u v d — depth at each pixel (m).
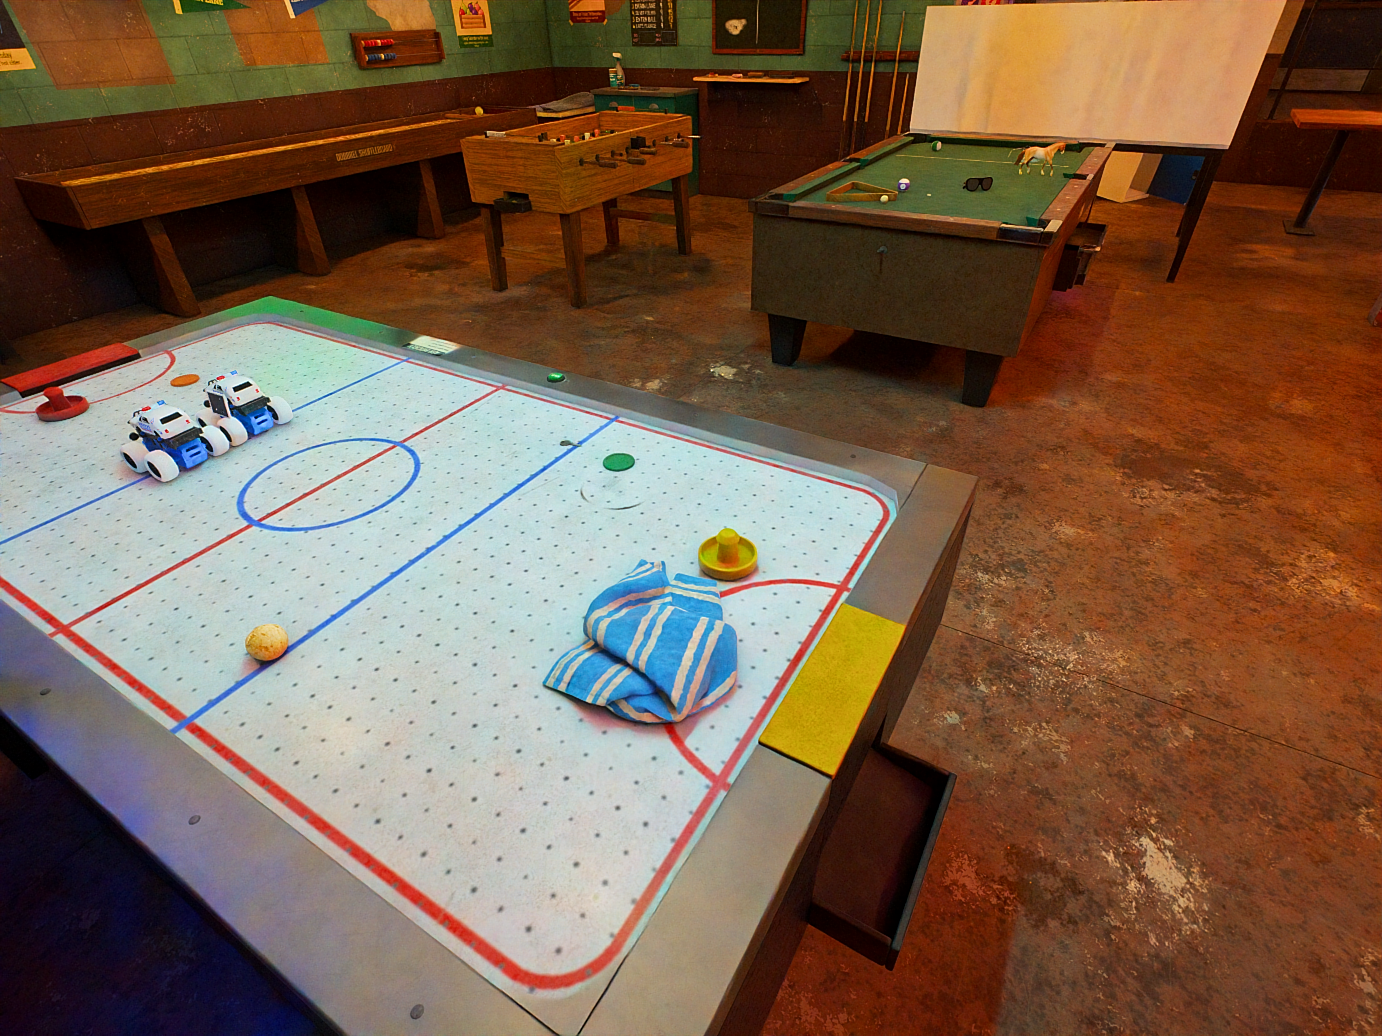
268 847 0.724
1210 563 2.268
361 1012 0.602
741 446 1.388
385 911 0.670
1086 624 2.060
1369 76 7.770
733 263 5.035
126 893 1.487
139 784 0.788
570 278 4.250
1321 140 6.346
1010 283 2.737
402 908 0.693
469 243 5.635
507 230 5.945
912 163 3.928
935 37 4.443
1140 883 1.456
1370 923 1.384
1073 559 2.300
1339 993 1.289
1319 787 1.622
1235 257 4.882
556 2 6.659
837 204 2.996
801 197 3.299
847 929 0.912
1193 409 3.111
